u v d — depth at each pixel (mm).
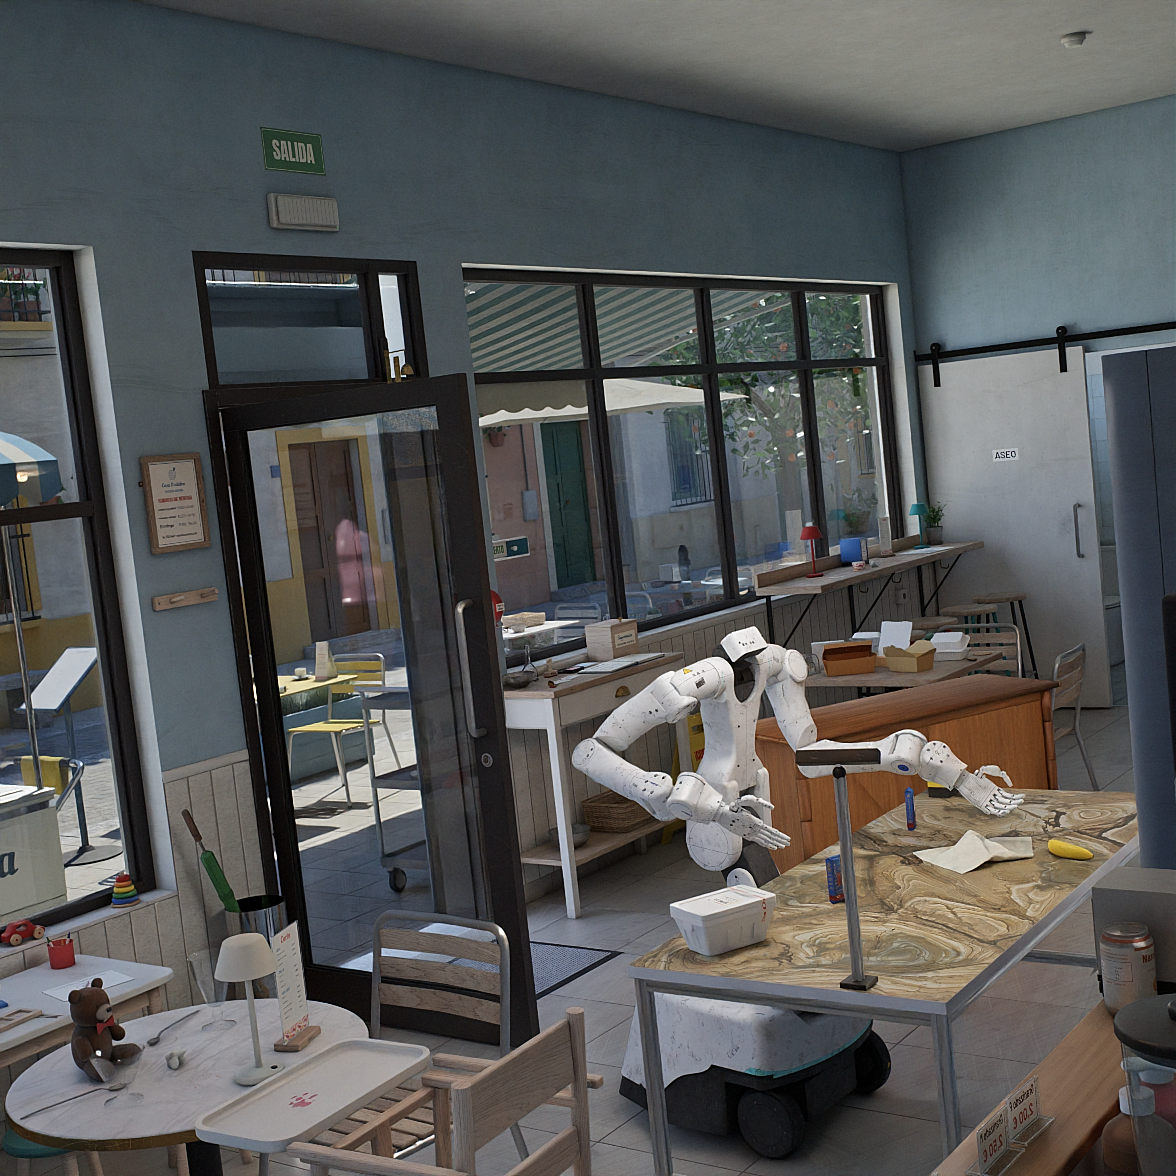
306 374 6226
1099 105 9052
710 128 8149
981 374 9755
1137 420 2911
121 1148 2843
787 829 5856
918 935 3588
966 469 9890
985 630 9956
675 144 7881
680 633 7754
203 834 5382
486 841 5056
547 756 6892
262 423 5394
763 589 8302
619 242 7466
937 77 7826
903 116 8752
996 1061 4611
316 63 5934
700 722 7453
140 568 5217
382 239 6185
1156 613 2936
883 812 5915
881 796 5909
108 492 5225
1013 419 9676
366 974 5460
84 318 5180
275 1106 2855
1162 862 2994
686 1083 4254
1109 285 9299
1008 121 9253
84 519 5236
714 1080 4191
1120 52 7699
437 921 3814
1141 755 3005
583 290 7435
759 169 8534
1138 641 2972
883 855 4274
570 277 7322
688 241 7946
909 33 6861
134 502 5207
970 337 9824
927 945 3514
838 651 7233
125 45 5241
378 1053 3061
